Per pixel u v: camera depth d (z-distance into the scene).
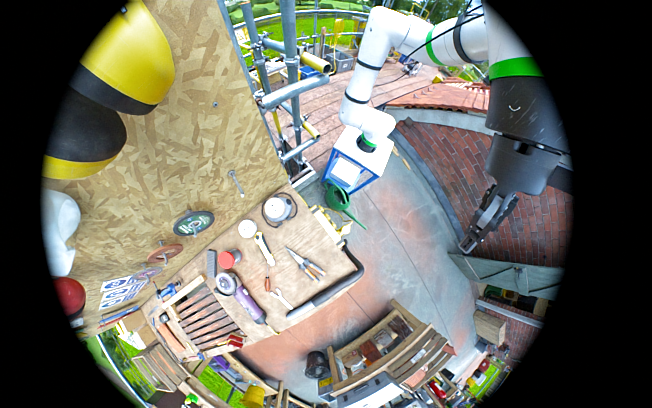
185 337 0.414
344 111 0.508
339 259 0.543
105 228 0.080
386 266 1.269
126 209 0.109
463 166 0.836
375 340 0.943
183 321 0.441
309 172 1.347
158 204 0.169
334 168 1.207
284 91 0.347
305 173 1.289
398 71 2.035
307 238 0.560
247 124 0.197
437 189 1.304
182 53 0.051
